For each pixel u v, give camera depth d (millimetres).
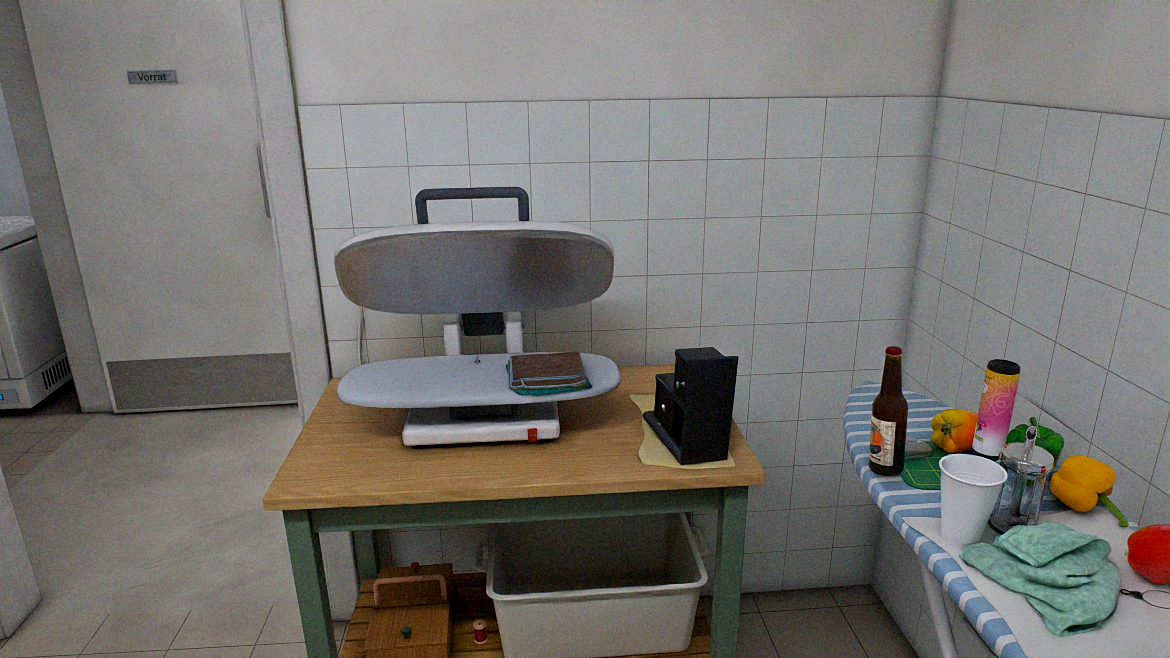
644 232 2001
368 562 2164
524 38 1825
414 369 1744
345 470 1586
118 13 3115
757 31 1863
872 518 2367
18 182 4036
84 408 3708
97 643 2228
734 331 2117
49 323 3830
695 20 1843
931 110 1957
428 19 1793
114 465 3224
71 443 3414
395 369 1745
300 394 2062
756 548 2367
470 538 2268
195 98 3258
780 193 1997
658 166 1947
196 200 3398
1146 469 1319
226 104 3281
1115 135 1360
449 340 1867
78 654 2185
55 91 3182
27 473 3163
